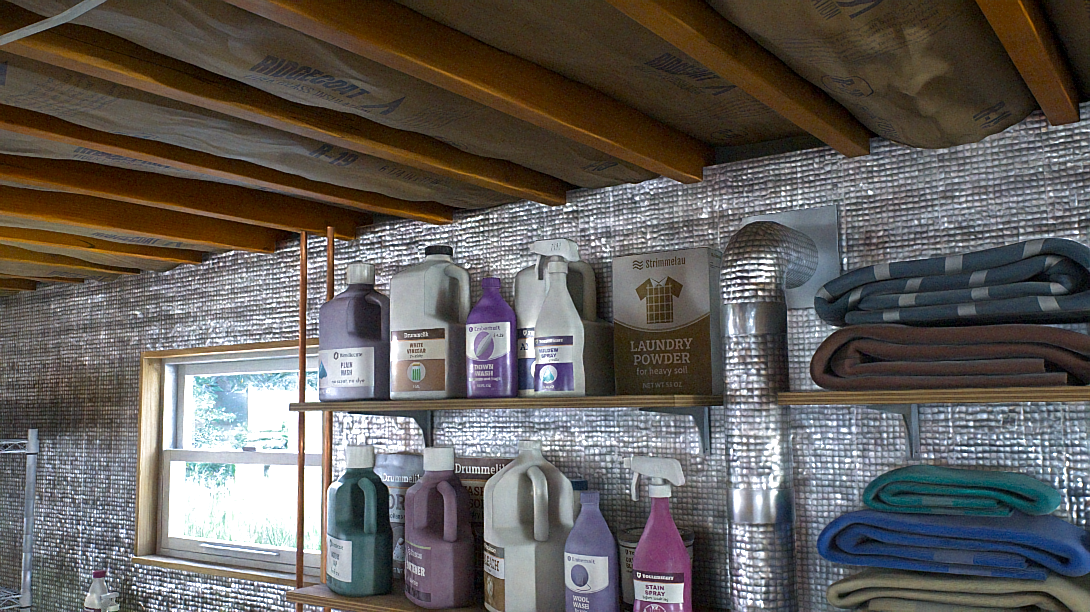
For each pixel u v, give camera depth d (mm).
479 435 1993
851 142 1488
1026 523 1211
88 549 2826
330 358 1889
